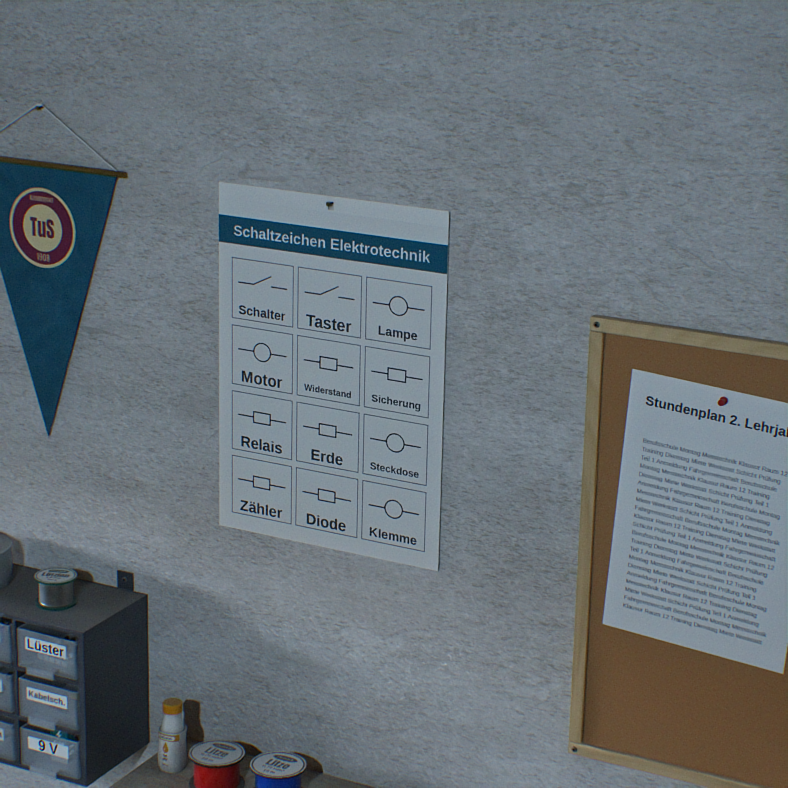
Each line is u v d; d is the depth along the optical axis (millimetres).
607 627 2328
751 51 2098
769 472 2192
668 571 2275
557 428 2304
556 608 2361
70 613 2560
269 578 2533
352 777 2551
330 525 2467
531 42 2204
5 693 2646
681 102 2145
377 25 2282
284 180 2384
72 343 2572
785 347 2145
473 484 2370
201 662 2613
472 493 2374
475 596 2406
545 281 2266
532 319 2284
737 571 2237
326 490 2458
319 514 2471
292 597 2525
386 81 2294
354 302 2377
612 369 2247
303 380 2434
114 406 2576
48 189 2531
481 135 2257
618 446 2266
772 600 2227
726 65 2114
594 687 2355
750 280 2159
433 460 2381
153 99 2438
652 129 2167
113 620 2561
